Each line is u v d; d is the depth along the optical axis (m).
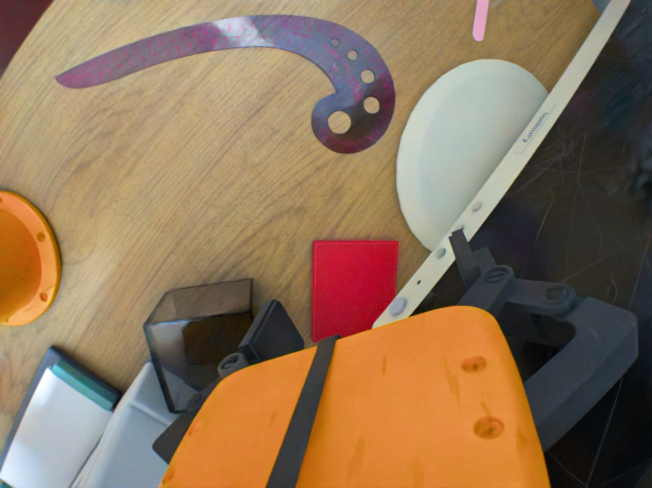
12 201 0.254
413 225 0.334
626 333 0.077
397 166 0.322
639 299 0.108
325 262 0.325
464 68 0.313
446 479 0.054
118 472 0.180
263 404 0.095
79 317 0.296
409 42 0.308
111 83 0.264
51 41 0.243
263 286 0.326
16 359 0.288
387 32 0.302
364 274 0.335
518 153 0.238
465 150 0.317
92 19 0.248
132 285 0.301
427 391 0.074
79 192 0.276
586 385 0.073
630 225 0.129
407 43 0.308
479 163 0.321
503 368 0.074
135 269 0.299
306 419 0.075
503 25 0.321
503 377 0.071
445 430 0.063
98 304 0.298
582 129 0.192
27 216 0.260
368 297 0.340
